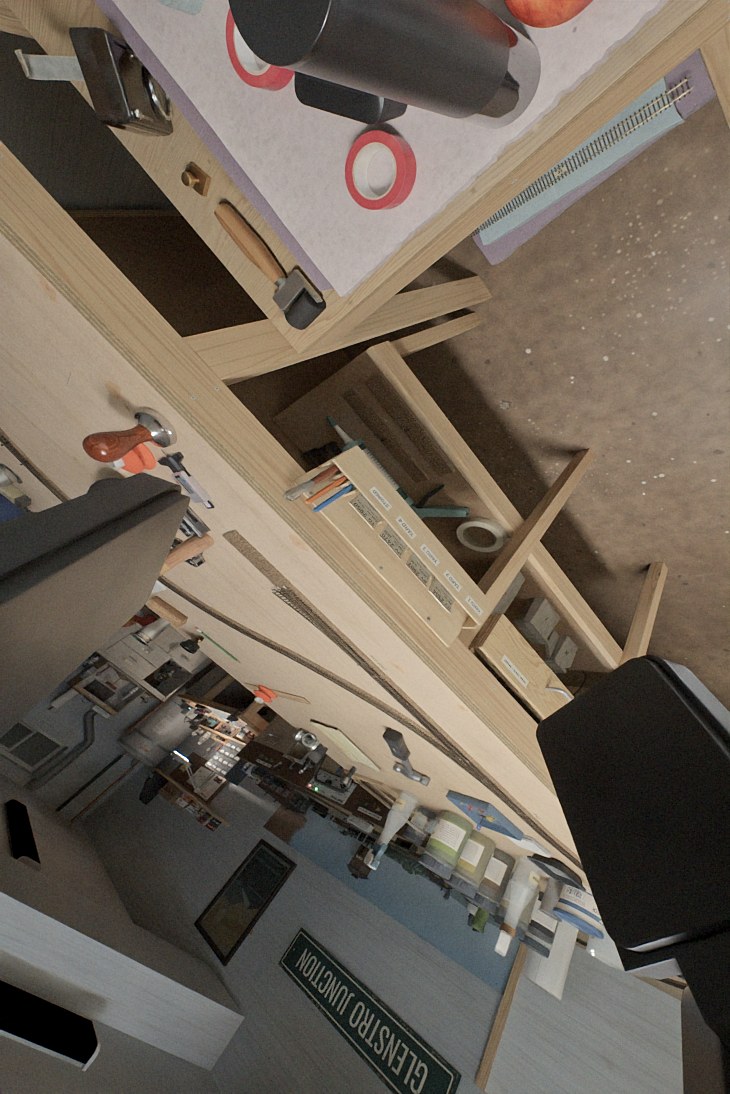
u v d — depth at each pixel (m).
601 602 1.719
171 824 3.771
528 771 0.735
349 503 0.575
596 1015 1.548
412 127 0.342
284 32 0.171
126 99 0.415
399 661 0.681
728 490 1.198
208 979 2.248
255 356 0.593
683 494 1.266
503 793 0.863
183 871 3.195
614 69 0.318
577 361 1.158
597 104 0.344
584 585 1.701
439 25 0.202
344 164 0.382
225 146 0.421
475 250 1.096
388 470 1.061
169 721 4.802
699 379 1.054
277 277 0.546
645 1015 1.493
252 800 3.537
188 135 0.499
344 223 0.416
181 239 1.110
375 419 0.965
